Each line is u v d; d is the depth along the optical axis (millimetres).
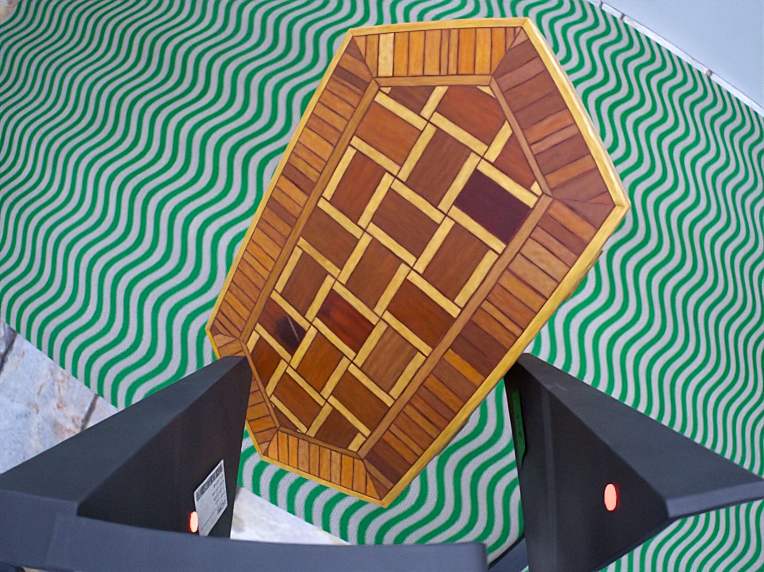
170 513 87
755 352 389
